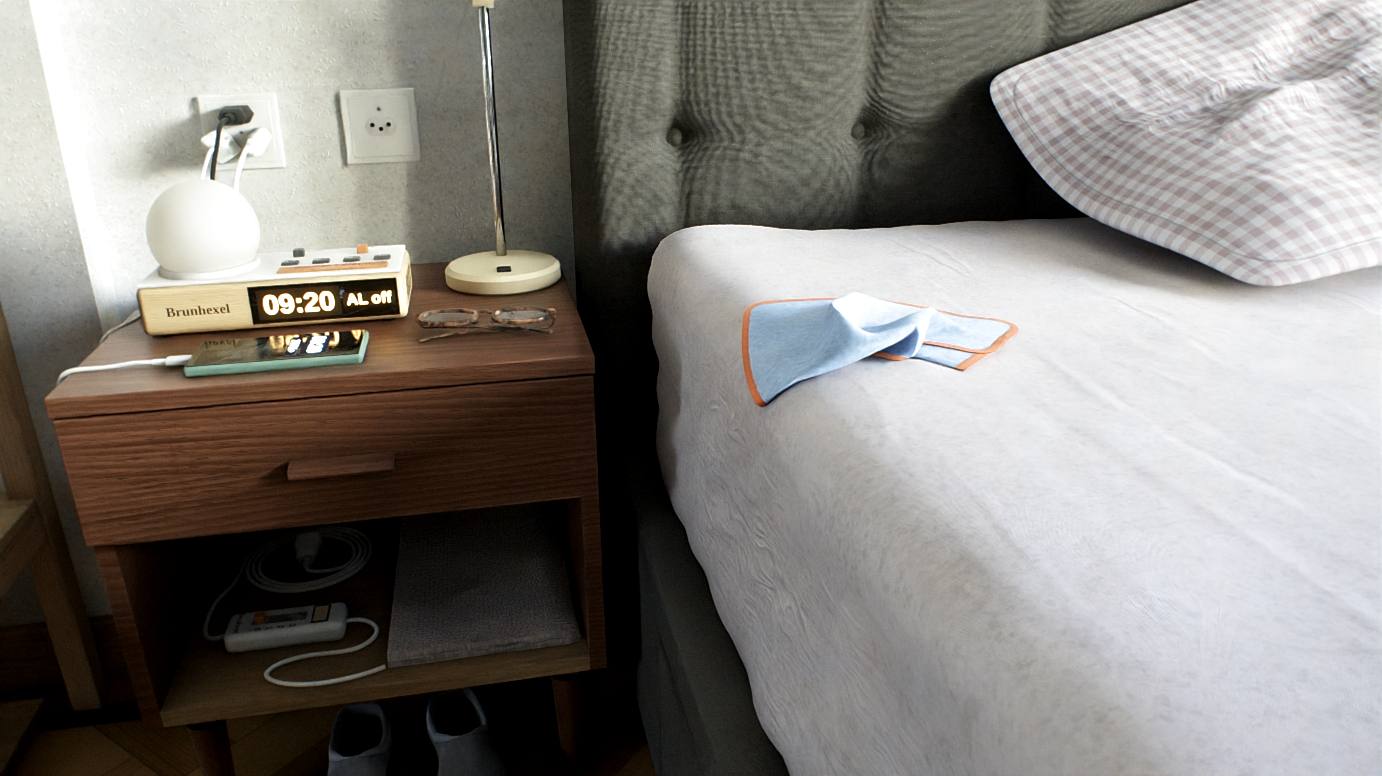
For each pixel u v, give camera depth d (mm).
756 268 908
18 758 1126
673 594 879
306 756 1141
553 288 1084
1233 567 428
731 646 809
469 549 1197
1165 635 386
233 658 1015
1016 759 372
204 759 1004
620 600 1216
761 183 1104
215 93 1122
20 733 1144
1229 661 367
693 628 830
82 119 1100
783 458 638
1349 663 364
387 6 1129
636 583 1046
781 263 922
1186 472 514
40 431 1152
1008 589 429
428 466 884
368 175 1193
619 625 1253
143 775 1108
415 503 895
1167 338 721
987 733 391
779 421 657
